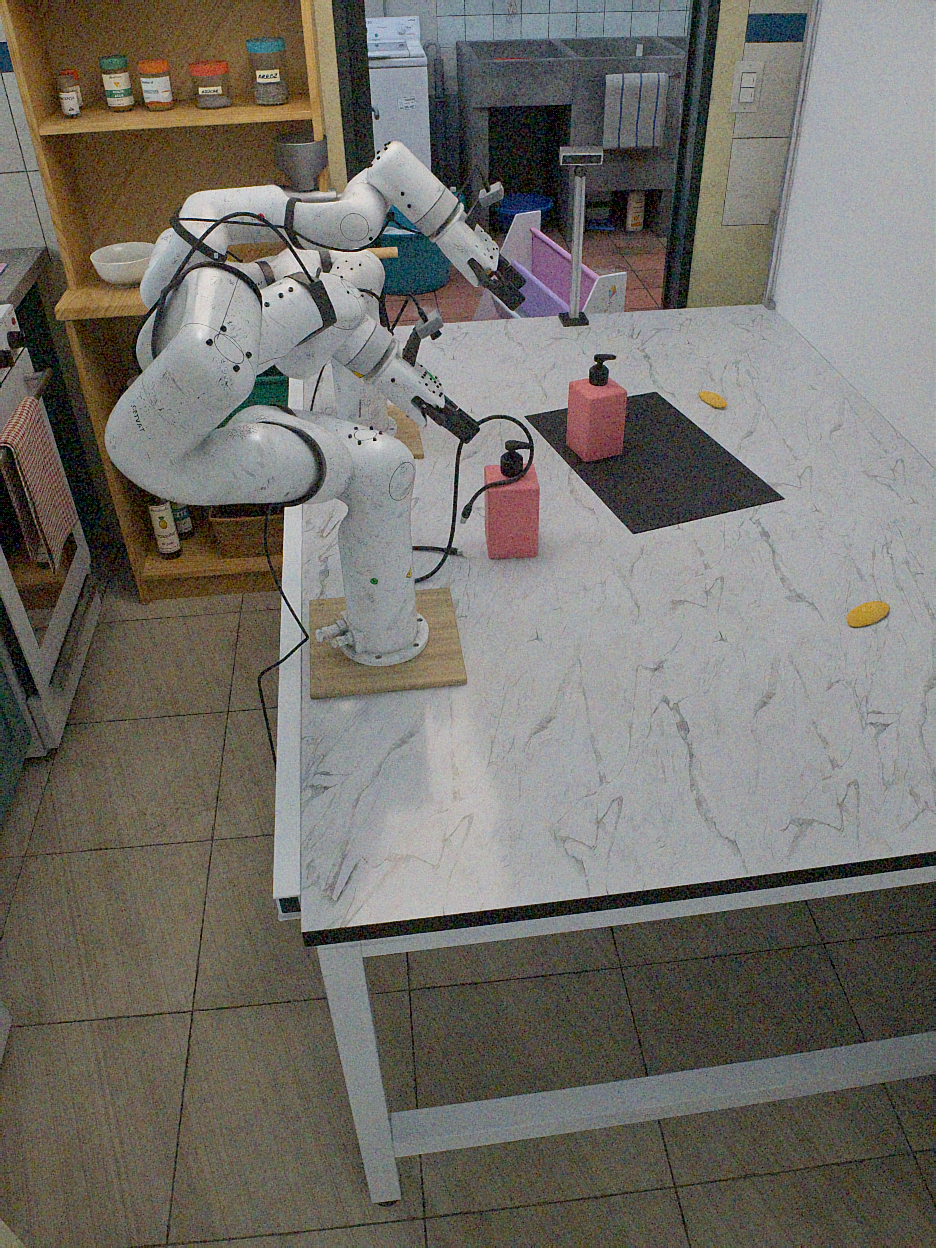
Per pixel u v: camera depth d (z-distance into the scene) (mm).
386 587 1259
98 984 1819
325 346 1230
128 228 2412
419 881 1059
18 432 1926
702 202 2536
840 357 2034
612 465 1747
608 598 1447
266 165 2357
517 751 1208
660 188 5026
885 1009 1755
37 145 2074
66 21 2118
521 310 3262
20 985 1817
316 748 1216
